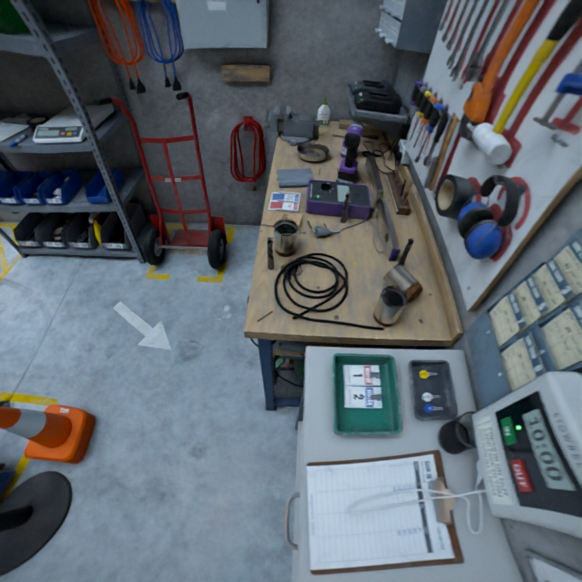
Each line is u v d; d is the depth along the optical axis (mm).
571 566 427
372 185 1256
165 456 1377
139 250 2027
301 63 1440
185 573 1081
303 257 991
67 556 1099
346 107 1632
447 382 737
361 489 586
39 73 1455
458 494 577
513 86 548
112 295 1947
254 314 873
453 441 595
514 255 576
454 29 728
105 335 1763
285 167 1333
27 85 1505
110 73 1454
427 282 973
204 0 1128
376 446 648
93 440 1379
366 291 940
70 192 1731
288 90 1567
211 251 1935
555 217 488
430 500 568
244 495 1297
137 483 1280
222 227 2082
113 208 1722
